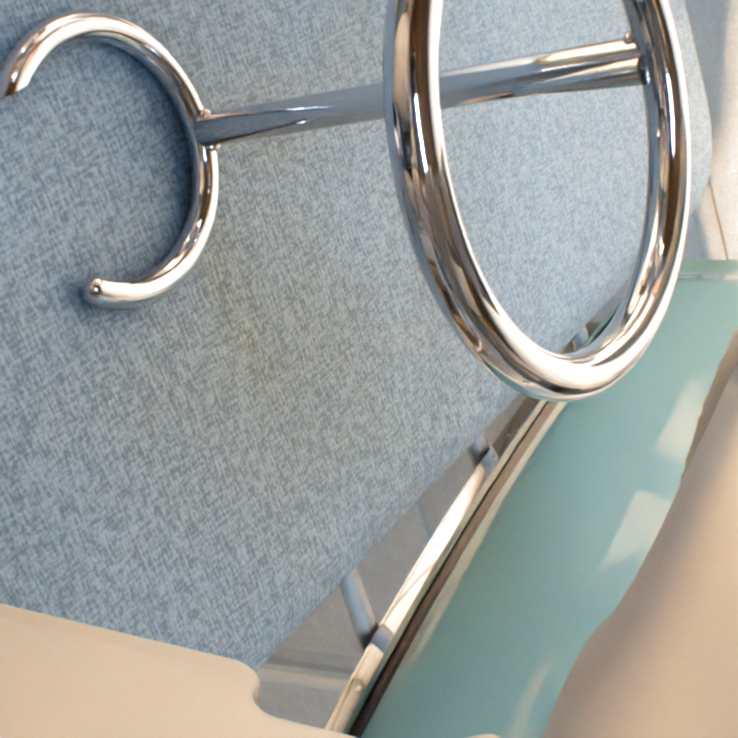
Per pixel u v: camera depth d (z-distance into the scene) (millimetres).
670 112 190
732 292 395
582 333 395
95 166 230
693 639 65
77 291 225
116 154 234
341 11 285
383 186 294
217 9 255
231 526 253
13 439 214
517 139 340
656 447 339
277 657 912
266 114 232
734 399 80
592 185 371
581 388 166
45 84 222
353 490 282
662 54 189
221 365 252
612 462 339
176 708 85
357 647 857
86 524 225
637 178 393
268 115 232
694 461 79
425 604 321
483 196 326
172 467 241
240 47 260
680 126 191
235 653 252
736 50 548
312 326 273
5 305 214
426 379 304
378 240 292
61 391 222
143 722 83
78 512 224
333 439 277
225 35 257
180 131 246
